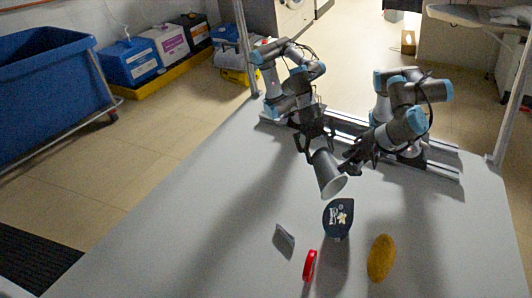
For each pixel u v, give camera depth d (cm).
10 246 149.0
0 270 140.9
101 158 189.1
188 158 108.0
